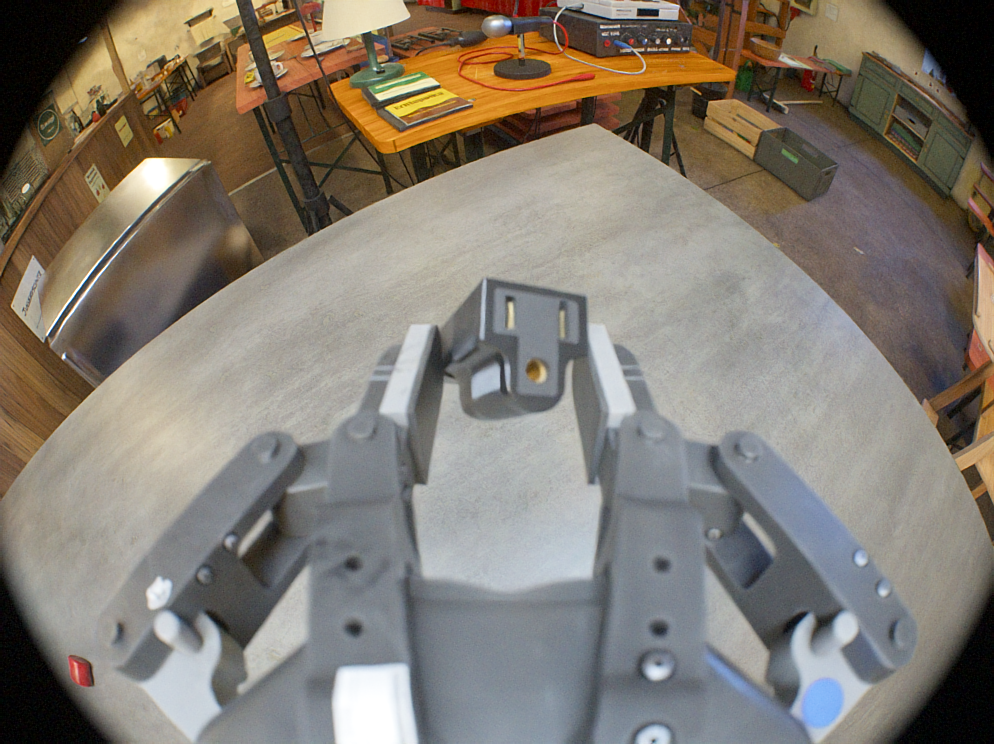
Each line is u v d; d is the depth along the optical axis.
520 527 0.359
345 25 0.613
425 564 0.346
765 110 2.325
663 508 0.054
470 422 0.414
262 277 0.550
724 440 0.071
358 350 0.467
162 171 0.814
